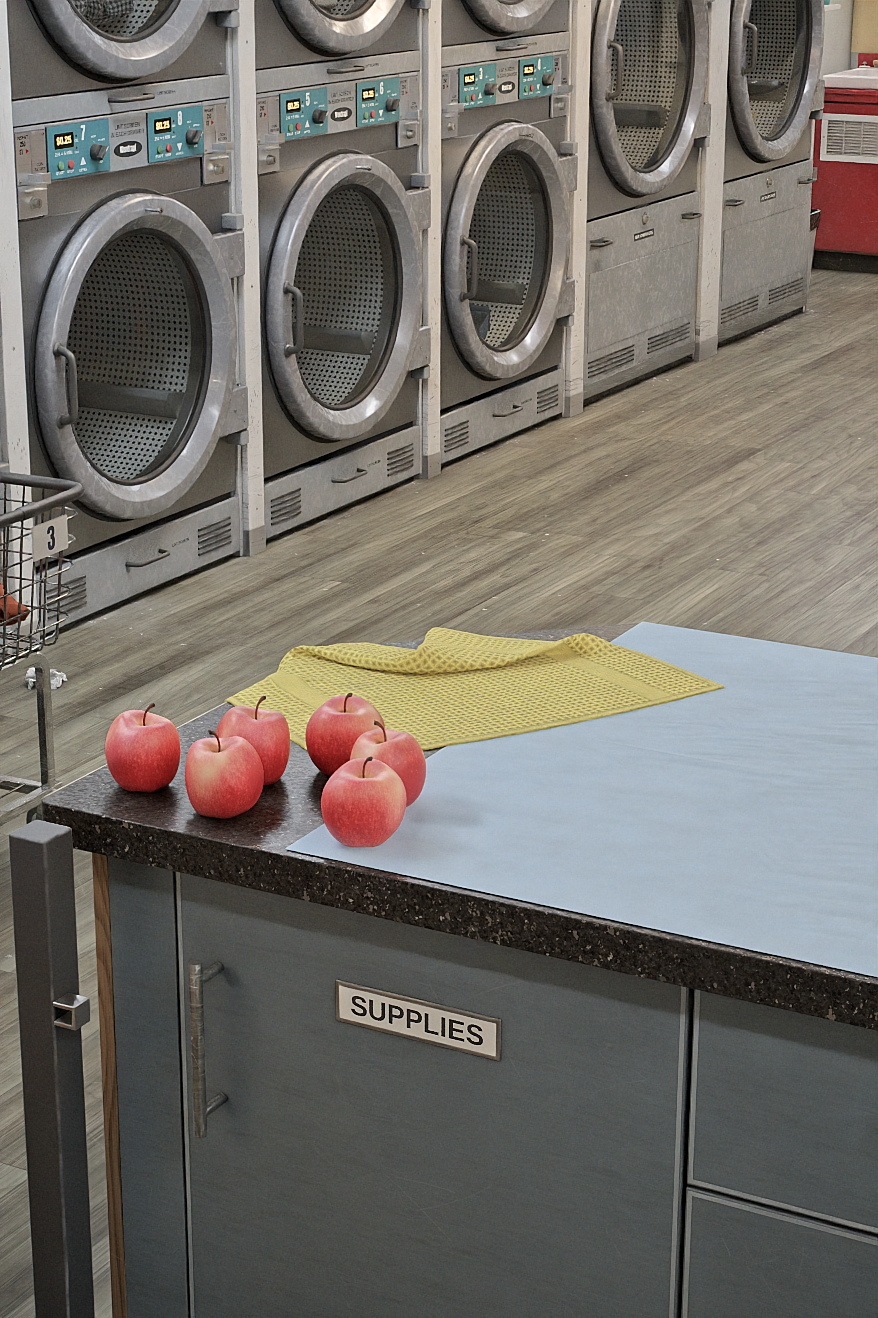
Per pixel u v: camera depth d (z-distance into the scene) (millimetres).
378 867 1998
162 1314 2283
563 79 7567
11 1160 3366
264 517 6392
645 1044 1941
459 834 2067
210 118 5894
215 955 2131
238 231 6017
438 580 6123
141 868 2144
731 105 8837
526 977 1979
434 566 6246
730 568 6235
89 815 2117
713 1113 1929
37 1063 2127
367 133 6586
